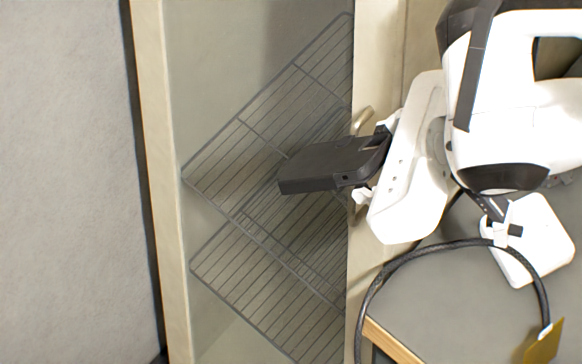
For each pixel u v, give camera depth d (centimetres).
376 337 192.5
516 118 142.2
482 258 197.1
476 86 141.8
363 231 199.6
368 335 193.8
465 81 142.9
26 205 228.0
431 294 193.7
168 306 262.3
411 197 155.9
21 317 241.1
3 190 221.3
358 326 191.3
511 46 142.6
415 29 174.1
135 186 252.1
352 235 202.3
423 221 157.3
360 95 183.0
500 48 142.2
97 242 250.2
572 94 146.6
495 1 141.1
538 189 204.1
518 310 192.1
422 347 188.8
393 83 176.6
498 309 192.2
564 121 145.0
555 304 192.6
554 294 193.5
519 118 142.4
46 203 232.3
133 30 217.5
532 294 193.6
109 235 252.3
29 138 220.9
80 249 246.7
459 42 143.5
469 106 142.5
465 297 193.4
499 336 189.7
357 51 178.5
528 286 194.3
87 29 220.5
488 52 142.2
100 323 263.2
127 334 273.2
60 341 254.7
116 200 249.1
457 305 192.6
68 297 250.4
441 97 164.3
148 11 211.2
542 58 215.0
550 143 144.4
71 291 250.3
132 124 242.6
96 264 253.1
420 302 193.0
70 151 231.4
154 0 208.2
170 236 246.0
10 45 207.1
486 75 142.2
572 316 191.4
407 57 175.9
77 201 239.4
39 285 241.3
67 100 224.5
